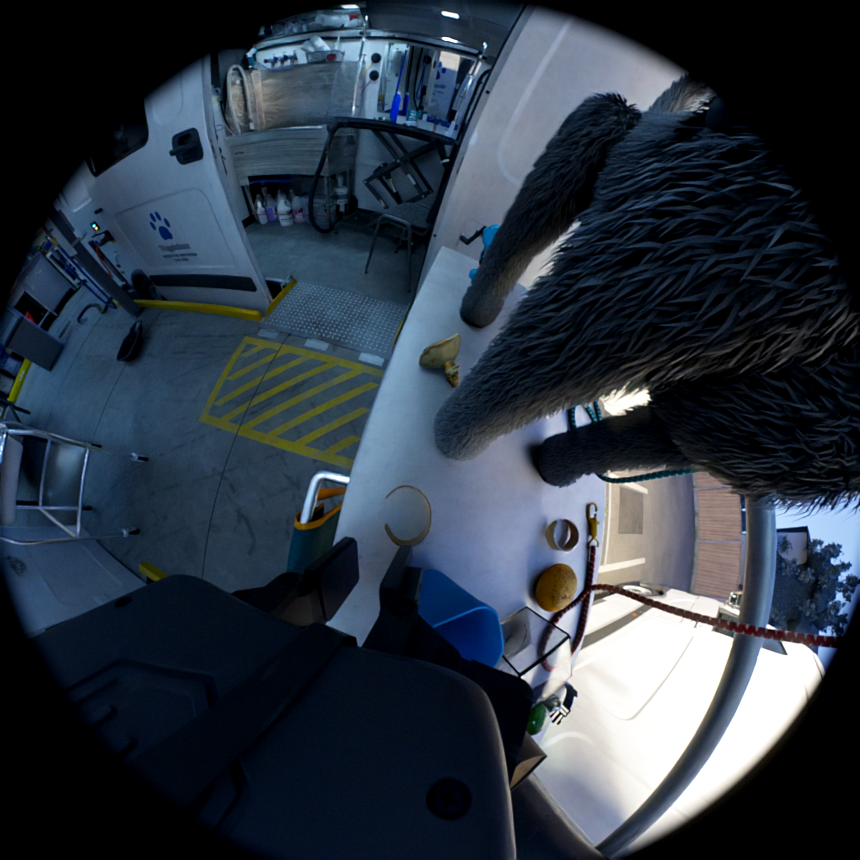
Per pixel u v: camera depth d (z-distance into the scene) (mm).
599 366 56
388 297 1229
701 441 51
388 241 1409
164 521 532
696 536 4078
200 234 388
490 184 387
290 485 819
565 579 203
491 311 254
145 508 492
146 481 522
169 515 553
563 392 85
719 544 3123
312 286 1066
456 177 394
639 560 2356
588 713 348
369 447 203
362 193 1187
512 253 177
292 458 847
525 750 66
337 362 1017
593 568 250
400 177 1040
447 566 198
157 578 407
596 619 1182
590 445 185
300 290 1033
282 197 870
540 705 148
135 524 440
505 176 348
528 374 87
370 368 1068
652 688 335
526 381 88
